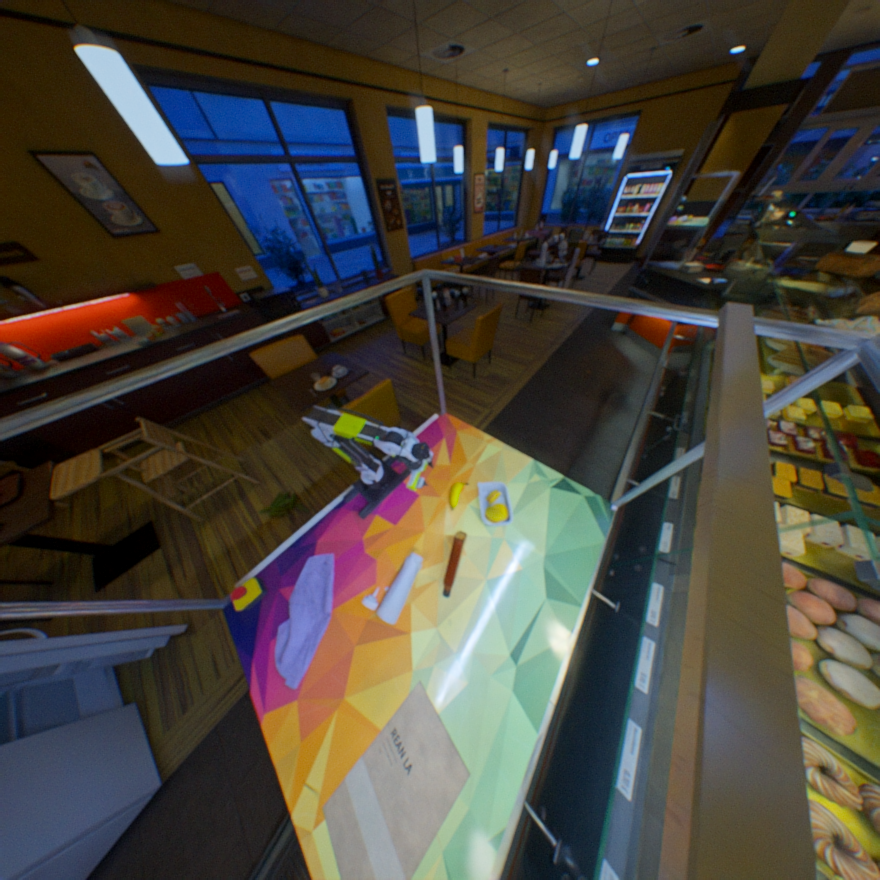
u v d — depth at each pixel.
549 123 5.785
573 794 0.589
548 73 3.781
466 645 0.641
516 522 0.862
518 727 0.539
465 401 2.721
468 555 0.796
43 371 2.003
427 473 1.036
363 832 0.461
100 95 1.807
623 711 0.587
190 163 2.247
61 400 0.337
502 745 0.523
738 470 0.174
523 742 0.524
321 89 2.683
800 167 4.276
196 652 1.335
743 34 3.165
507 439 2.279
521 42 2.852
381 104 3.169
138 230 2.187
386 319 4.569
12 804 0.776
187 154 2.212
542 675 0.593
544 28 2.627
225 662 1.297
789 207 2.861
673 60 3.749
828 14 1.642
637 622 0.711
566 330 3.793
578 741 0.668
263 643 0.672
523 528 0.845
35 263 1.907
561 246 3.672
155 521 1.923
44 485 1.341
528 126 5.475
